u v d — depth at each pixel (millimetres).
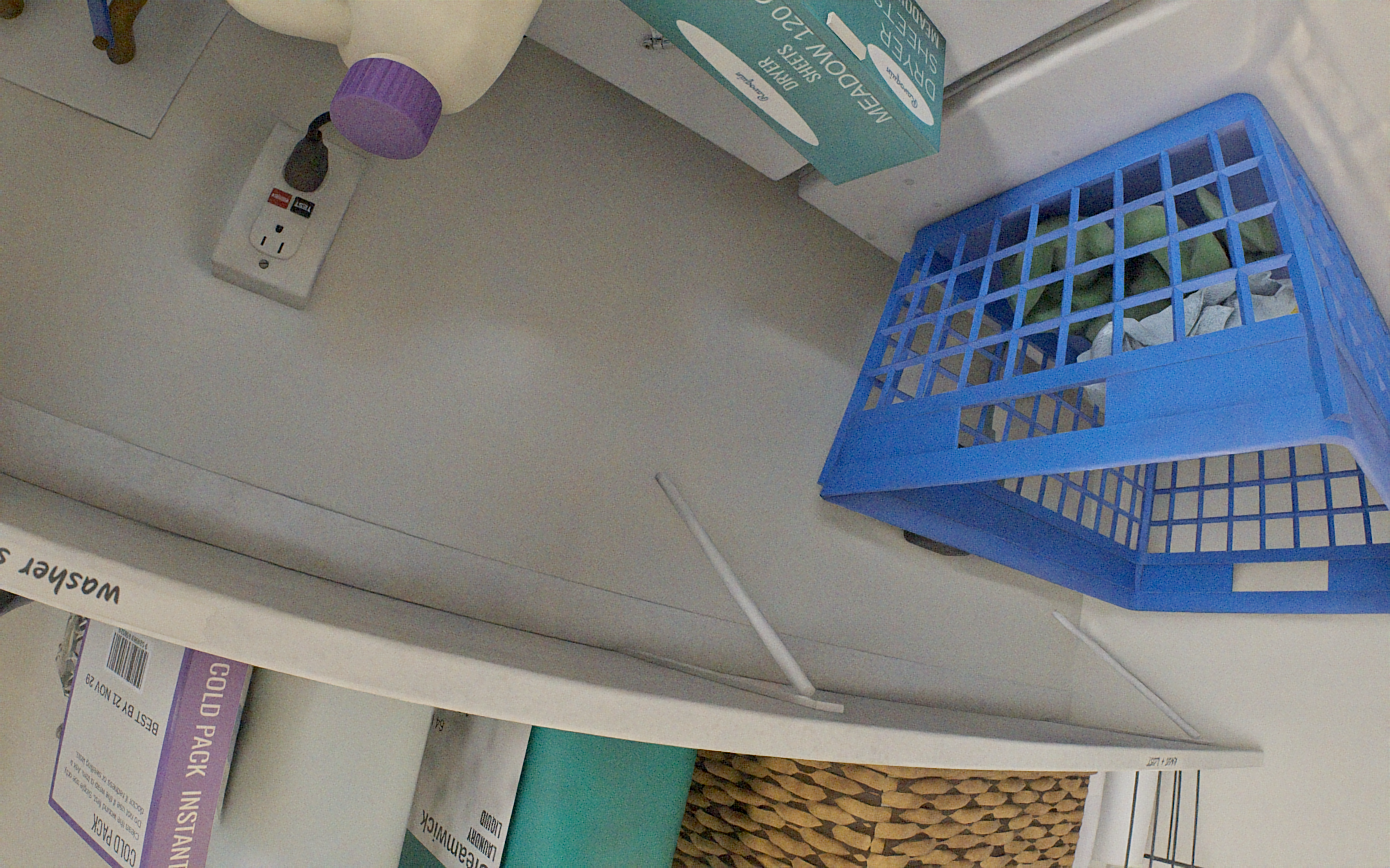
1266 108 371
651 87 523
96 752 219
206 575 231
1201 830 729
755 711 296
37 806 346
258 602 206
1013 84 432
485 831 342
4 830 330
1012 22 384
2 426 353
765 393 705
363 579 472
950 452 463
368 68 249
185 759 214
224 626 194
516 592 530
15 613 359
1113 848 686
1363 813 578
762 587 677
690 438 652
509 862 328
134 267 423
